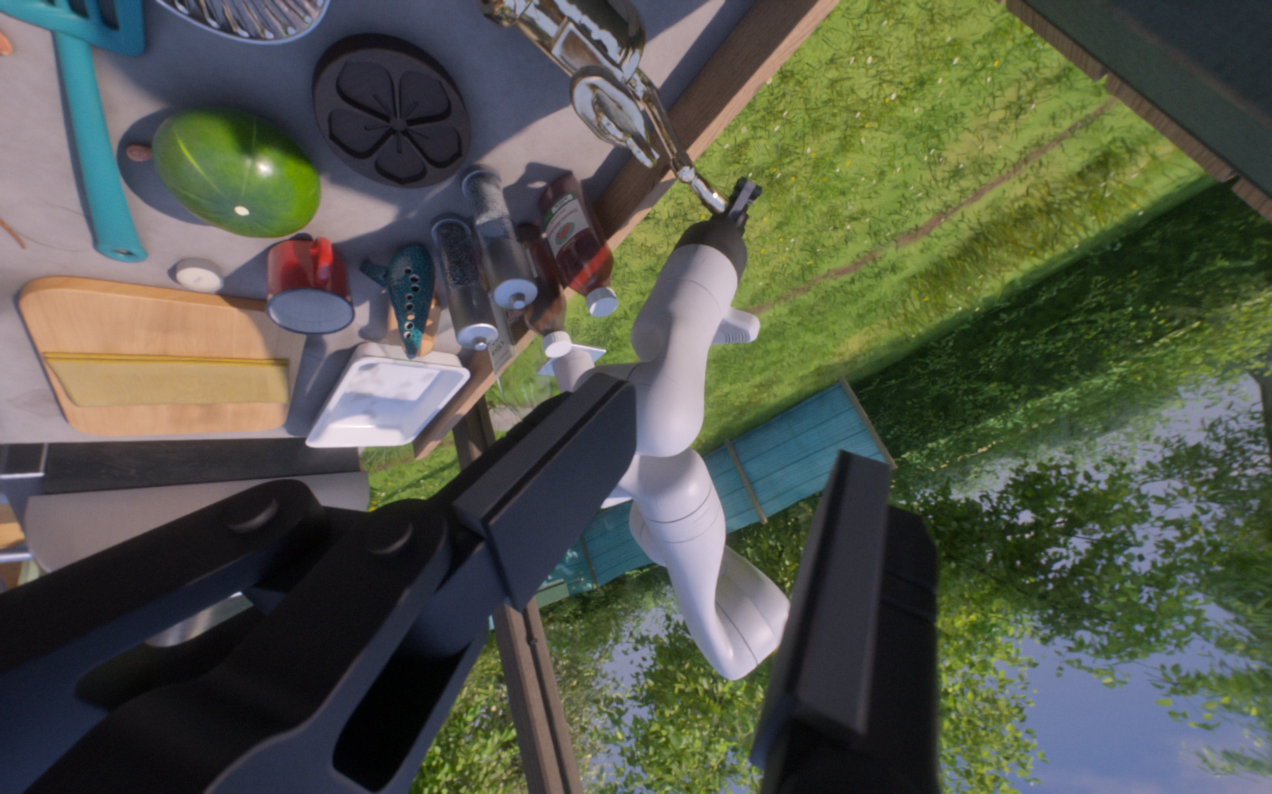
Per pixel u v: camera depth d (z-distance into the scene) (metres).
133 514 0.724
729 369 4.892
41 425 0.609
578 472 0.069
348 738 0.051
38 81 0.323
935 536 10.517
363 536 0.050
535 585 0.067
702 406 0.318
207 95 0.364
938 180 3.070
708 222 0.415
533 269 0.565
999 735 7.576
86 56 0.315
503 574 0.060
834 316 4.662
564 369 0.921
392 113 0.410
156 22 0.319
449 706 0.056
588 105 0.273
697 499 0.346
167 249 0.462
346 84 0.378
